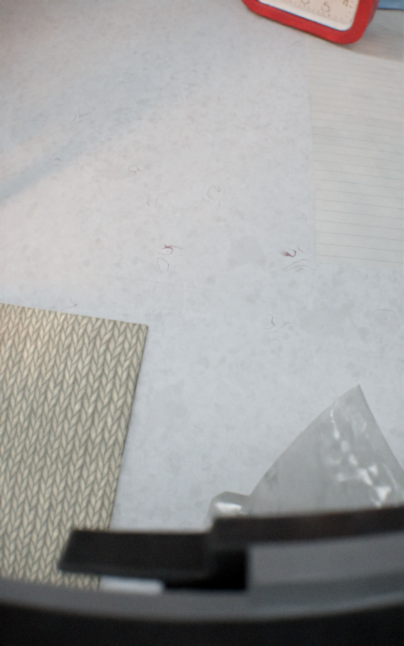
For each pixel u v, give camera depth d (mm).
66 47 369
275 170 307
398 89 339
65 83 349
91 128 327
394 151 313
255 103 332
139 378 257
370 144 316
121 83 345
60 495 229
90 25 381
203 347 263
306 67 349
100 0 398
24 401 248
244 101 333
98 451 238
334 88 338
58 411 246
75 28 380
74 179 309
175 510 230
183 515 228
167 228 292
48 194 305
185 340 264
